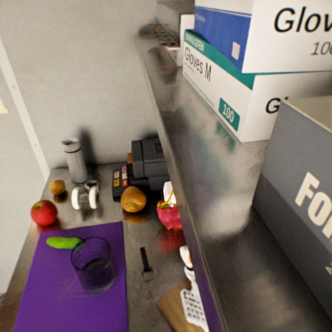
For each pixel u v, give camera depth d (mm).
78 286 544
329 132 93
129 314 511
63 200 776
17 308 520
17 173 910
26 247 639
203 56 285
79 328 479
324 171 98
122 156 935
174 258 614
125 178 804
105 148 903
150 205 759
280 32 164
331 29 166
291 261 127
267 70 179
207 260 127
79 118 819
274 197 134
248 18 162
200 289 138
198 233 141
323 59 177
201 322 469
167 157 230
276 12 157
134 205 704
